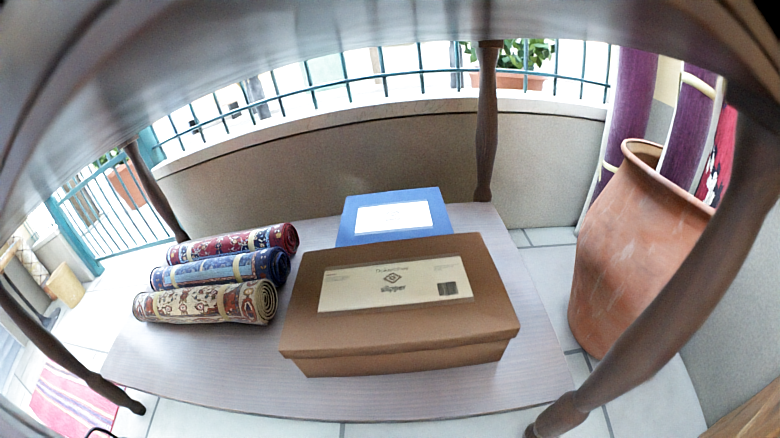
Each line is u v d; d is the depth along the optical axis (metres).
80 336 0.837
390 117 0.655
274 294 0.548
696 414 0.309
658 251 0.279
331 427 0.527
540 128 0.631
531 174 0.741
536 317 0.432
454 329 0.330
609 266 0.372
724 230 0.075
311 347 0.342
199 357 0.472
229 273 0.561
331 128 0.677
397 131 0.680
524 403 0.335
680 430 0.309
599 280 0.402
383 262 0.437
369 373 0.403
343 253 0.469
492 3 0.078
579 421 0.278
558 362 0.365
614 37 0.087
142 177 0.638
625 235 0.334
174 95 0.187
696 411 0.314
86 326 0.883
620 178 0.349
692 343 0.390
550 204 0.812
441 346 0.338
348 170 0.769
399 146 0.711
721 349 0.281
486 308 0.344
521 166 0.726
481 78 0.489
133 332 0.547
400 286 0.395
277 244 0.617
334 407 0.379
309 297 0.406
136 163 0.604
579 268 0.477
